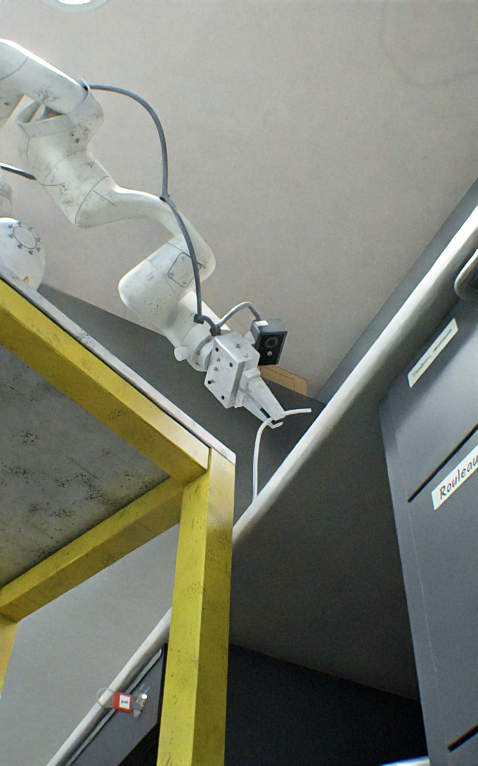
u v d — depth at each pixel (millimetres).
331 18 1954
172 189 2234
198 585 711
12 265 985
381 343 714
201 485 806
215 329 1221
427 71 2022
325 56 2009
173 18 1964
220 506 793
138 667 991
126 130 2137
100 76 2053
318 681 970
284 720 910
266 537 843
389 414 706
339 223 2280
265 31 1977
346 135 2129
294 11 1947
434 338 676
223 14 1956
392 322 710
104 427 828
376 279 2382
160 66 2035
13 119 2125
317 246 2324
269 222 2284
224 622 704
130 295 1208
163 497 846
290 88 2060
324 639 944
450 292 665
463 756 455
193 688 634
